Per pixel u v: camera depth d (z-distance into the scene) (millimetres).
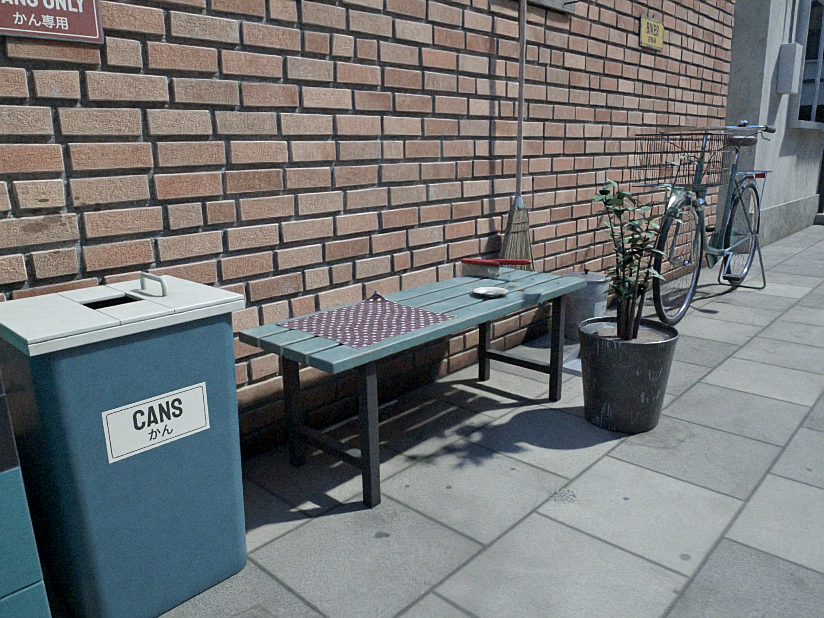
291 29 1755
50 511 1147
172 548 1228
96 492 1093
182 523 1235
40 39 1304
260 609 1253
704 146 3016
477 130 2439
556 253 3058
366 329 1656
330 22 1848
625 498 1628
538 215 2866
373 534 1498
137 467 1143
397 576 1347
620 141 3362
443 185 2341
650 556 1393
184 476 1220
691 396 2284
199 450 1234
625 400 1959
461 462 1838
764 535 1455
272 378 1911
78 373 1034
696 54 3962
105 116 1429
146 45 1471
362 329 1657
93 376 1054
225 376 1248
